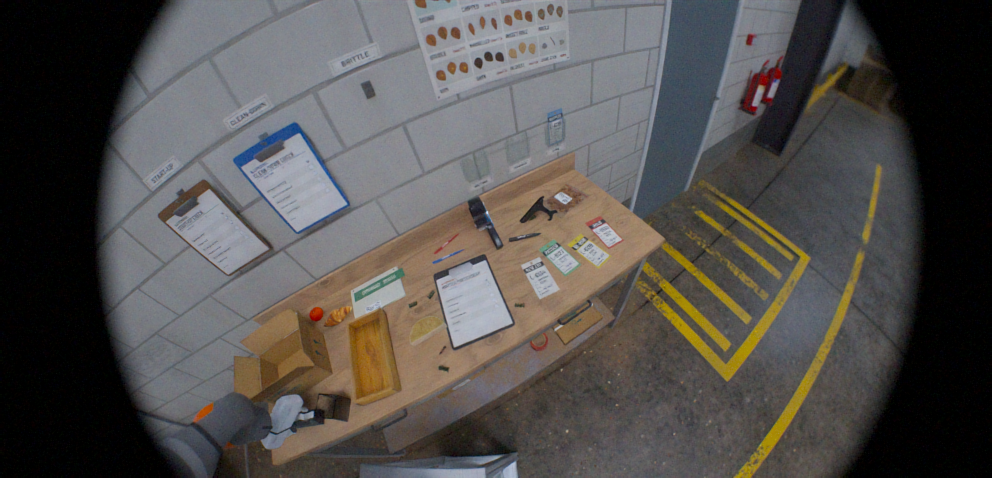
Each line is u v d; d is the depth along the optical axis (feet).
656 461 3.685
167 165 1.463
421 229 3.561
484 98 2.914
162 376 2.326
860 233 5.475
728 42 4.447
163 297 1.944
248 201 2.145
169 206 1.585
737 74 5.458
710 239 6.595
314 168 2.309
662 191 7.041
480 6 2.210
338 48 1.863
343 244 3.102
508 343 2.671
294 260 2.833
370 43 1.982
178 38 1.052
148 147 1.279
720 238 6.553
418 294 3.220
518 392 4.978
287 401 1.954
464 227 3.875
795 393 3.659
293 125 1.973
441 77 2.507
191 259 2.013
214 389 3.089
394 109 2.480
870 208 5.942
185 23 1.029
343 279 3.348
